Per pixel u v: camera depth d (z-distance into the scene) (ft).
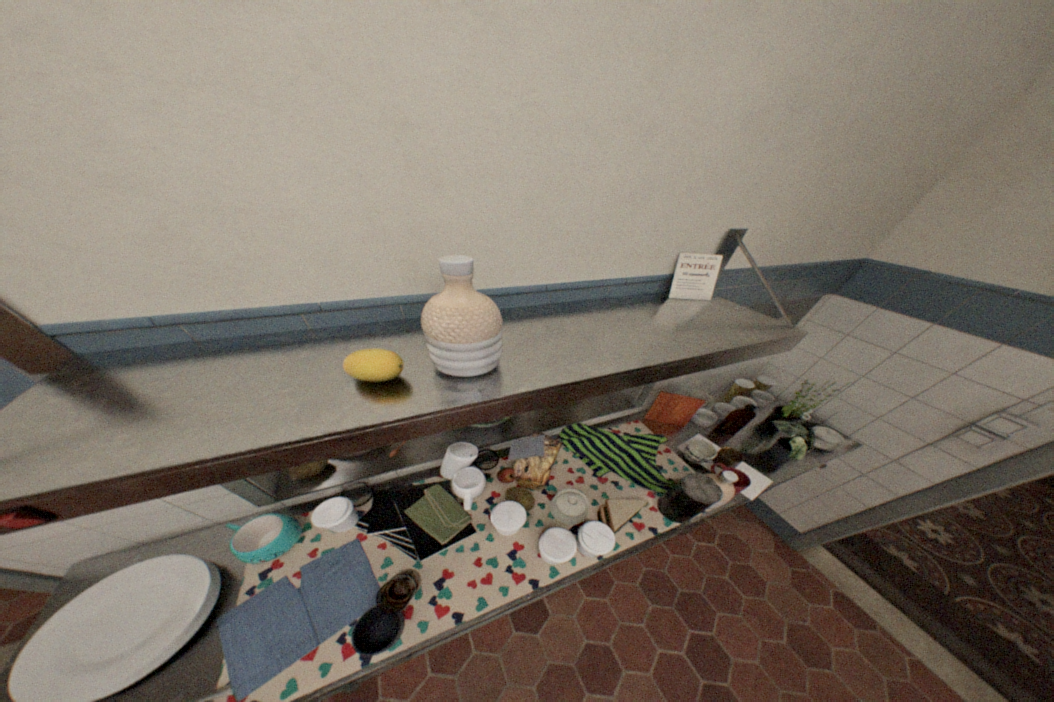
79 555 2.405
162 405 1.170
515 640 4.071
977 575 5.096
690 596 4.609
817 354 4.203
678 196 2.004
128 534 2.431
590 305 2.260
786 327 2.126
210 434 1.067
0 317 1.225
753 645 4.168
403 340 1.682
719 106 1.677
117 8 0.869
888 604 4.668
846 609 4.583
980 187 2.763
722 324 2.107
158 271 1.326
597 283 2.279
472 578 2.470
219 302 1.495
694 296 2.478
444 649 3.957
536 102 1.372
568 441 3.647
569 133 1.509
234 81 1.034
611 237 2.049
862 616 4.519
